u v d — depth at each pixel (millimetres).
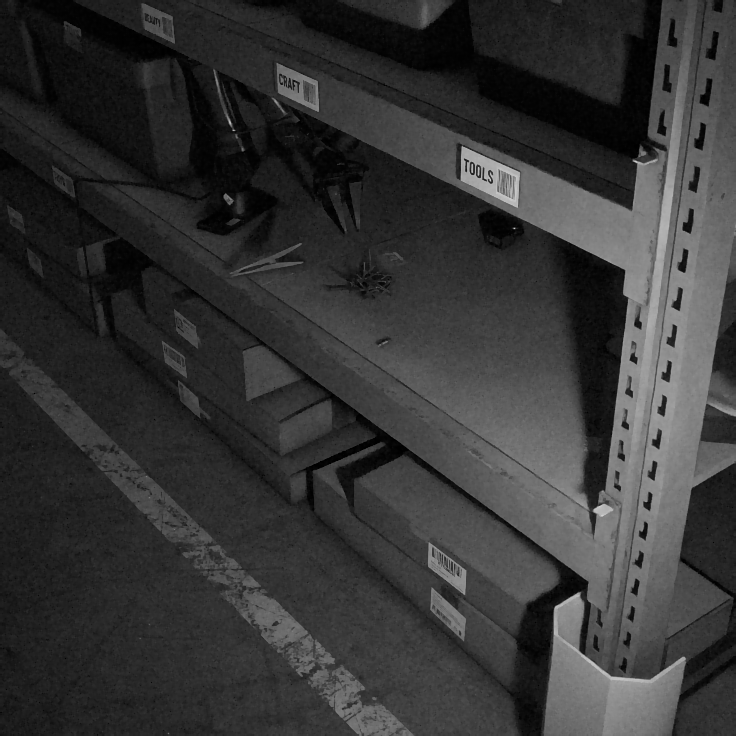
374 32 1878
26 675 2215
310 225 2523
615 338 2107
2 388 3020
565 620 1812
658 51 1308
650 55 1442
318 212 2575
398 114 1711
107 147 2865
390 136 1744
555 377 2030
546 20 1559
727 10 1219
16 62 3137
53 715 2134
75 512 2609
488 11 1644
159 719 2126
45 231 3327
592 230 1478
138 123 2654
